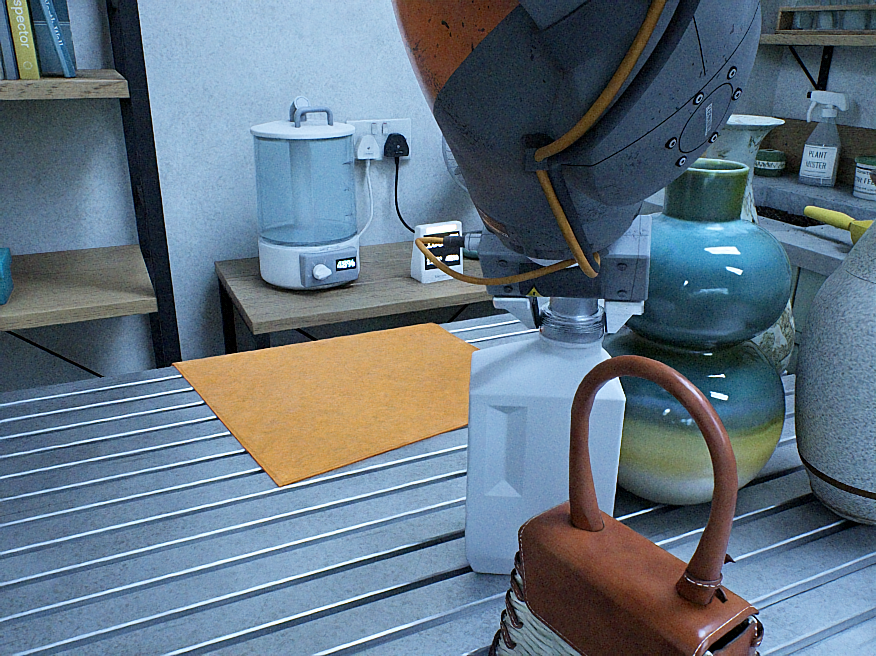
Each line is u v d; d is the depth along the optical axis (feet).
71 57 4.101
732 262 1.915
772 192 5.896
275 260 4.391
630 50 0.818
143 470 2.413
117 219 4.794
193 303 5.176
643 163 0.989
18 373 4.857
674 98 0.910
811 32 5.768
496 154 1.101
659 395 2.034
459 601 1.870
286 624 1.814
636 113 0.906
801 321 4.451
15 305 3.713
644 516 2.241
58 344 4.900
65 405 2.819
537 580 1.487
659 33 0.832
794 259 4.315
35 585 1.908
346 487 2.332
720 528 1.216
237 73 4.800
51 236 4.669
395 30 5.124
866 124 5.968
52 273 4.203
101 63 4.470
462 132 1.107
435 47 1.029
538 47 0.947
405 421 2.718
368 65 5.127
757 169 6.389
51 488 2.310
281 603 1.857
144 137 3.565
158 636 1.752
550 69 0.952
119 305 3.781
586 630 1.395
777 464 2.484
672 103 0.915
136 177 4.605
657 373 1.250
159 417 2.740
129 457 2.482
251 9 4.709
